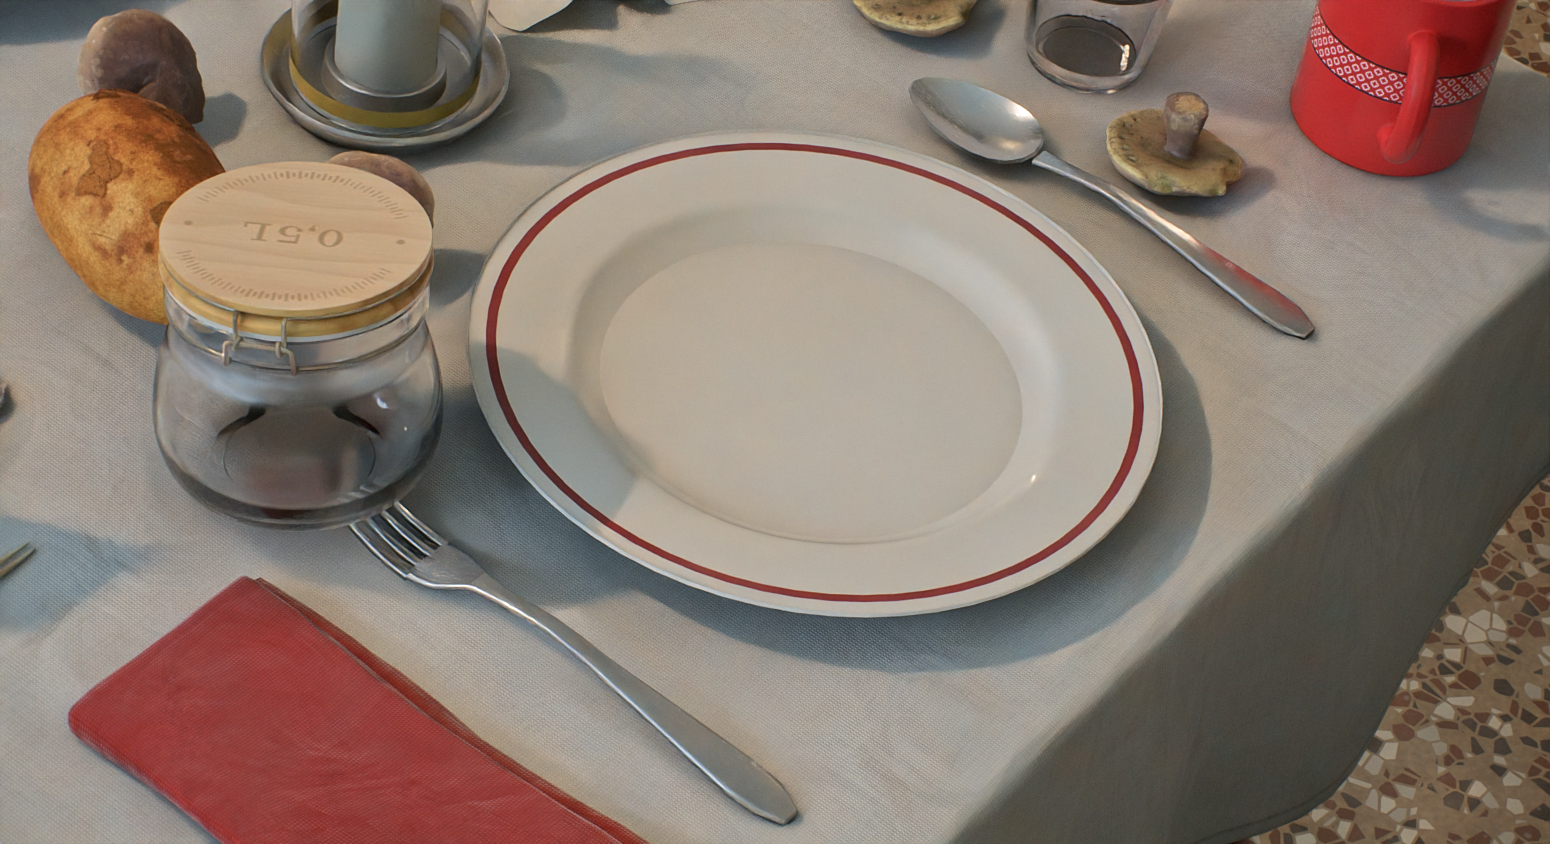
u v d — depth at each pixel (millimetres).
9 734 1288
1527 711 2447
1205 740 1512
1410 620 1622
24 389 1408
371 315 1307
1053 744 1356
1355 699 1581
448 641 1347
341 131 1518
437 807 1275
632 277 1484
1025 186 1575
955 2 1632
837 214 1520
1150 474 1460
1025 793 1350
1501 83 1672
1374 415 1503
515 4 1606
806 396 1452
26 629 1323
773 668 1359
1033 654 1382
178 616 1338
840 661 1366
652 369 1451
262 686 1303
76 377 1417
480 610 1360
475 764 1294
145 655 1307
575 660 1349
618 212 1497
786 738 1336
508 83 1577
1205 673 1461
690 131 1571
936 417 1454
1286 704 1541
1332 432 1491
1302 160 1612
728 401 1444
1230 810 1569
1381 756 2400
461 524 1389
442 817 1272
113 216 1408
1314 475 1473
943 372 1473
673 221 1501
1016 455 1443
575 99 1575
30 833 1259
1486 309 1560
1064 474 1424
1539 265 1587
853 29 1636
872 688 1359
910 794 1325
